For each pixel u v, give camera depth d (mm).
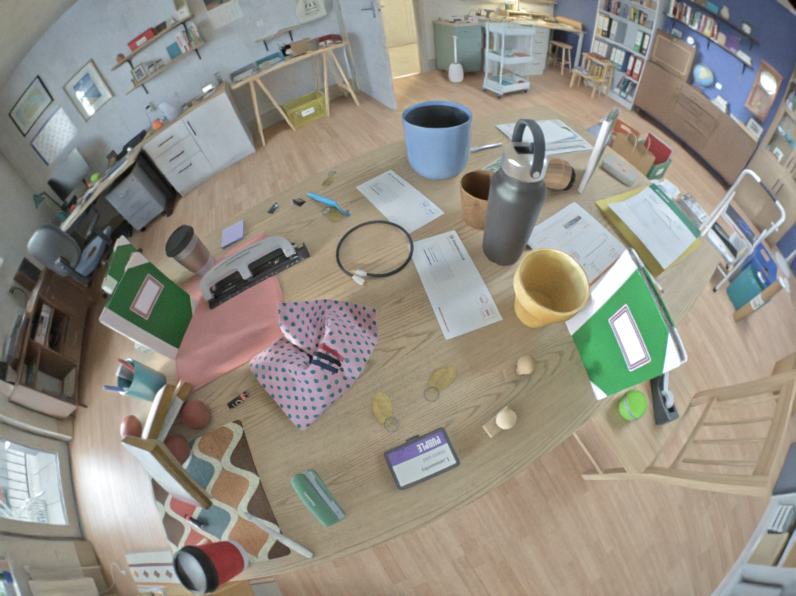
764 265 845
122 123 1549
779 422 168
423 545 880
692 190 1488
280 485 400
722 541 441
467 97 2287
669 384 600
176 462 341
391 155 730
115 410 1295
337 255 581
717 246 1184
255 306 559
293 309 453
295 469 411
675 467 419
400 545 890
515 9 2122
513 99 2224
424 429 419
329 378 429
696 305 1089
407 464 384
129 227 2150
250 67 1882
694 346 999
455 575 799
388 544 897
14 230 928
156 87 1518
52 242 971
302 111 2256
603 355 357
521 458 375
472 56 2350
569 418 388
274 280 581
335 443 425
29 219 1140
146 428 383
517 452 381
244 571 326
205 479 407
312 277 574
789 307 804
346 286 552
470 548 847
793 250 802
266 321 539
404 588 796
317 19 1765
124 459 1135
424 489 377
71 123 1108
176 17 1068
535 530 834
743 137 889
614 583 607
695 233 469
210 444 438
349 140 2096
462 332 479
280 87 2251
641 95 1836
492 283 513
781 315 824
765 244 1113
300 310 463
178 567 234
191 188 2231
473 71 2677
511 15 2113
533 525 846
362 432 428
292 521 371
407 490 380
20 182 930
